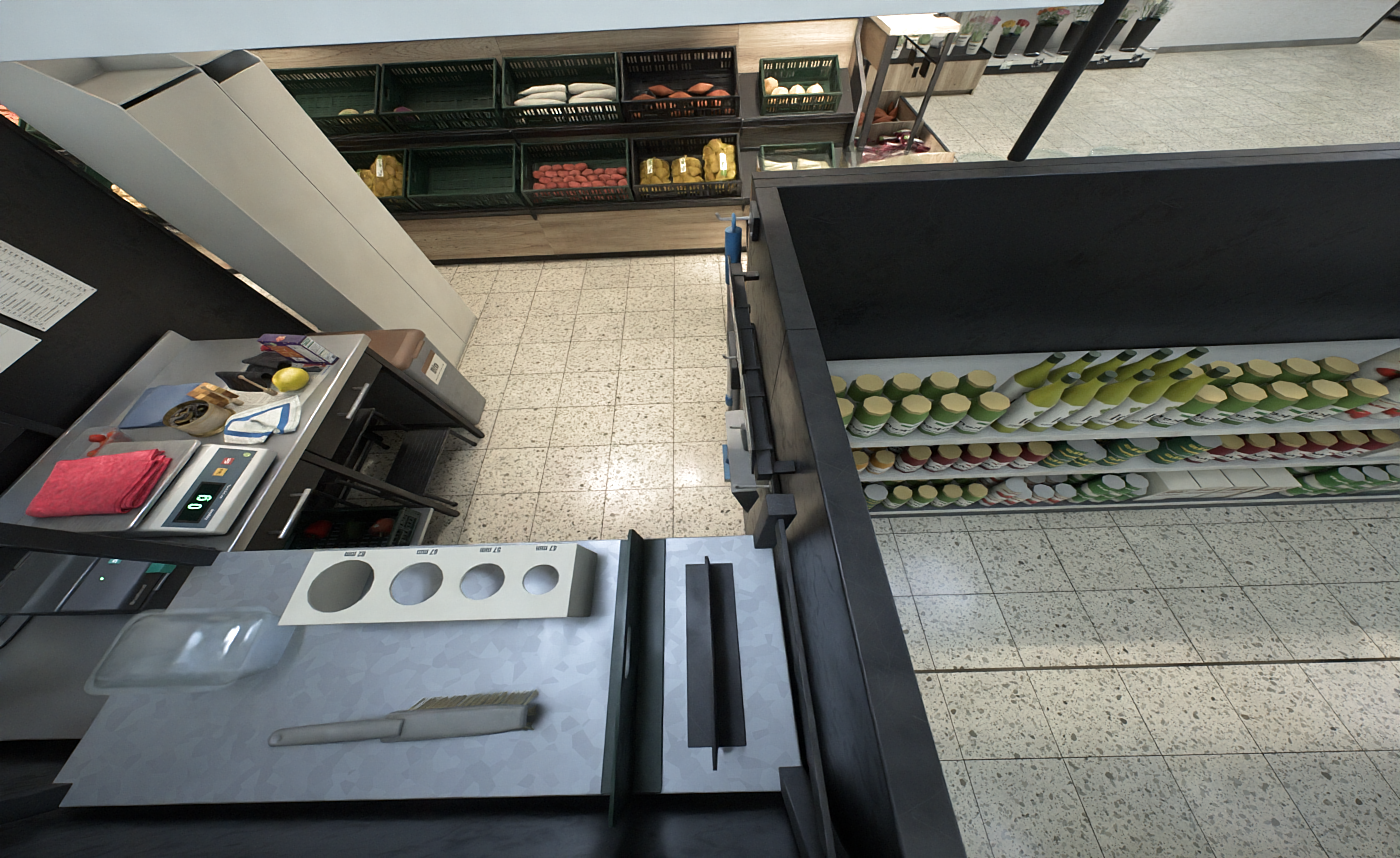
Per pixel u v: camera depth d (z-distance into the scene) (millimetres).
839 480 437
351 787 526
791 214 856
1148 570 1711
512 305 2835
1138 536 1792
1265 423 1157
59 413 1179
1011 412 1097
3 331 1088
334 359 1361
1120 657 1540
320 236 1670
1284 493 1730
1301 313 1196
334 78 2426
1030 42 4869
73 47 610
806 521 518
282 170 1534
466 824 474
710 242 2958
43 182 1177
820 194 817
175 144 1224
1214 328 1250
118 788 534
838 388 1099
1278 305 1161
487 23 597
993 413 1059
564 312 2774
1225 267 1024
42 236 1169
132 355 1335
